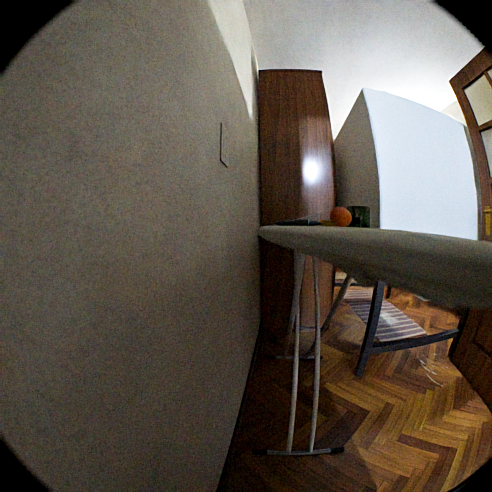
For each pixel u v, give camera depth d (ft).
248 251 3.181
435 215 2.282
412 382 2.376
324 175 4.337
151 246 0.727
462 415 0.955
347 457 1.374
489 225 1.646
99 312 0.440
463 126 1.678
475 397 1.057
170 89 0.673
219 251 1.654
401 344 2.769
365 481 0.868
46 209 0.259
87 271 0.407
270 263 4.868
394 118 2.140
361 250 0.328
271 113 4.226
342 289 1.728
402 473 0.707
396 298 6.611
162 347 0.762
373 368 3.146
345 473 1.115
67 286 0.333
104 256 0.475
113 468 0.234
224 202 1.770
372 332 2.844
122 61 0.322
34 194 0.216
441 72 1.878
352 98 5.660
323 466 1.328
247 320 3.113
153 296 0.734
